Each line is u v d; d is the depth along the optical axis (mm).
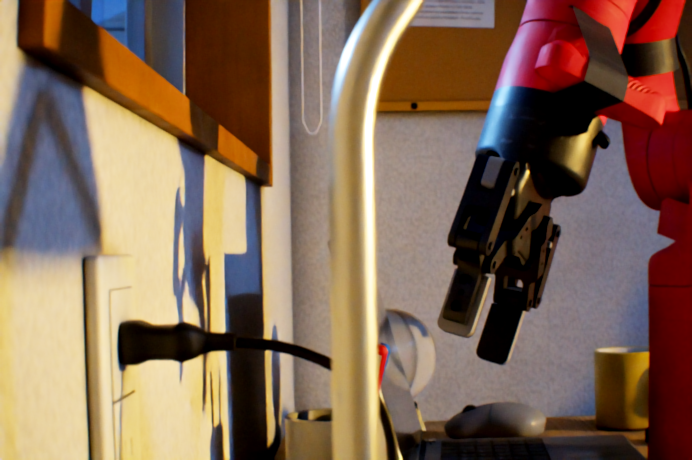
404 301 1679
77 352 437
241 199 1031
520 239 695
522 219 700
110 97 498
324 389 1680
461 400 1676
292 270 1683
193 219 745
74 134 439
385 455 812
